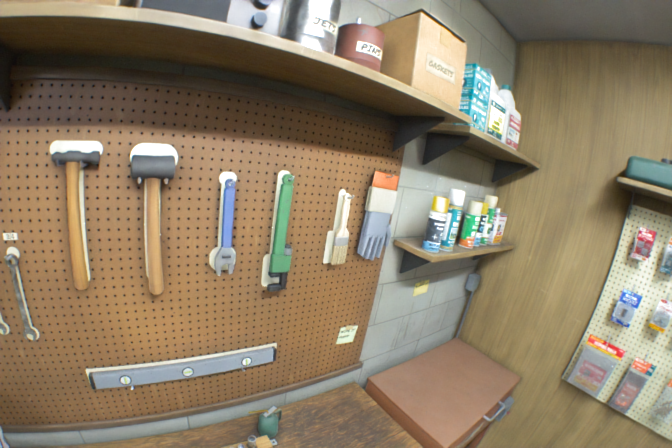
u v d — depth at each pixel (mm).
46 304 528
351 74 568
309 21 528
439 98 718
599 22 799
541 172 1318
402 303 1333
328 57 513
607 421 914
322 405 1139
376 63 650
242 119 697
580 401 1064
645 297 848
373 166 974
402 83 627
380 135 951
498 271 1553
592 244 1100
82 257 541
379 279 1186
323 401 1163
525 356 1375
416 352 1578
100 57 474
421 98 673
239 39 420
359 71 558
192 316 774
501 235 1386
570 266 1197
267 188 793
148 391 748
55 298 541
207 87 616
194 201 693
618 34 797
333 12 545
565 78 1132
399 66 677
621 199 969
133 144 571
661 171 685
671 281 745
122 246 618
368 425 1055
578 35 982
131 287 655
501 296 1531
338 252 947
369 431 1024
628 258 930
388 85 608
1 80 319
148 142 589
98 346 632
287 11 545
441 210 1012
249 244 813
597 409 976
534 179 1355
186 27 366
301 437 958
